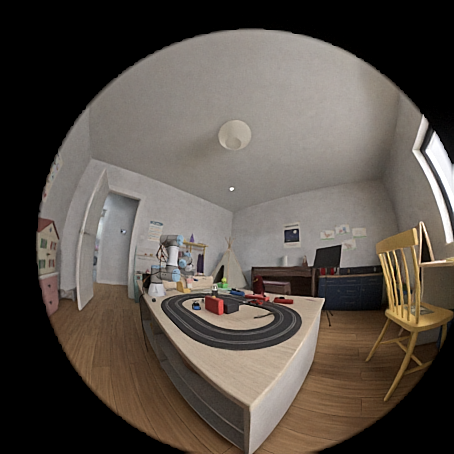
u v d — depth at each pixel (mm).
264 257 3283
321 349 838
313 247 2578
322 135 1267
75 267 841
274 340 322
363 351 612
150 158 1582
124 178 1628
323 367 599
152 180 2167
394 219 1531
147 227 2132
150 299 583
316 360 702
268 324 444
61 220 551
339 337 960
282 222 3116
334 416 180
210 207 3542
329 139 1300
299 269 2222
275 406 204
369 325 988
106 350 377
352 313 1492
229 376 177
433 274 352
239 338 335
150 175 2033
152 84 418
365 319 1171
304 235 2737
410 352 171
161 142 1327
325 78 462
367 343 691
